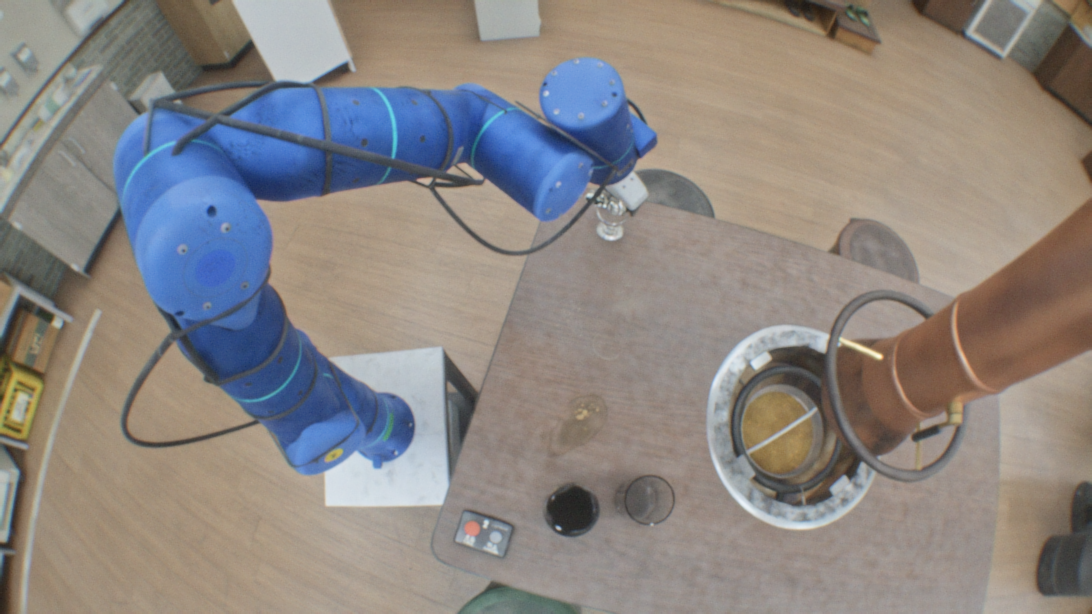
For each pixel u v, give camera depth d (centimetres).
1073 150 216.6
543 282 86.5
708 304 83.8
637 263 87.7
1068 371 138.8
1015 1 201.4
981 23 248.0
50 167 133.2
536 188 48.4
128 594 112.7
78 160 150.8
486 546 66.1
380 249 175.8
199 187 21.4
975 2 229.2
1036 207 184.4
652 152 192.8
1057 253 20.2
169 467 138.1
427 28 244.0
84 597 107.5
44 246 141.1
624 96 46.3
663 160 190.8
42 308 168.8
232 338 30.0
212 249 22.8
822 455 81.4
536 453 73.6
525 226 177.7
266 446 143.3
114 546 121.0
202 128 24.2
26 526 116.4
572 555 66.5
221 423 146.5
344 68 225.8
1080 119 244.1
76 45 140.9
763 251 88.3
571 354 80.6
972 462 66.6
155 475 136.3
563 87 46.2
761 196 182.2
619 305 84.2
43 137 122.1
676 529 67.5
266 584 122.0
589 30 235.7
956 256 168.8
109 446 140.1
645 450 73.2
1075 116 244.6
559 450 73.7
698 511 68.5
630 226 91.3
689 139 196.2
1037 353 23.4
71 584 108.8
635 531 67.7
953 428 70.2
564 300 84.9
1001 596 101.9
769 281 85.4
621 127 49.4
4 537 102.6
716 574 63.9
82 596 107.5
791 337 80.2
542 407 76.8
